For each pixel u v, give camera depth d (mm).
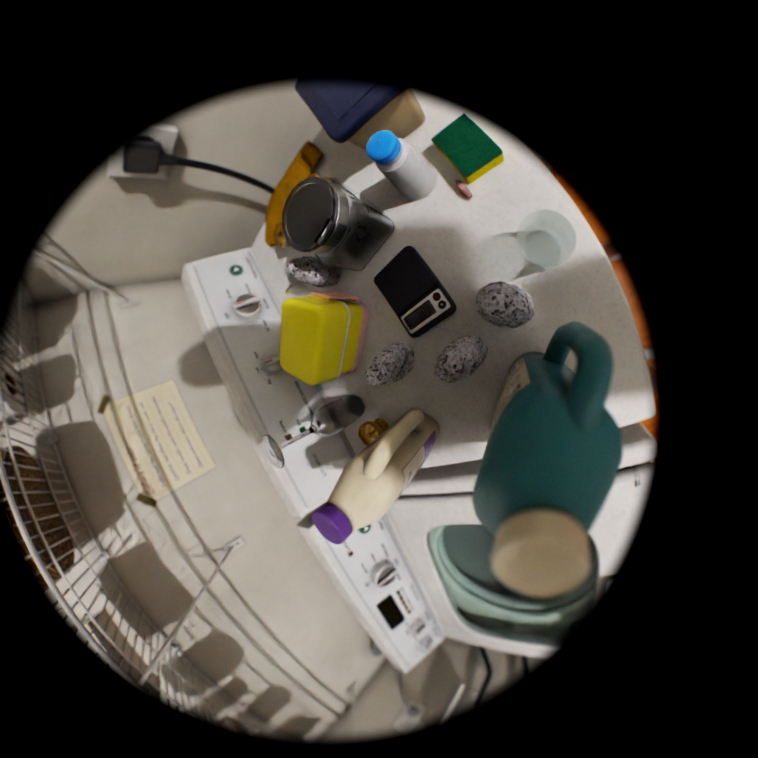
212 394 583
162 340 532
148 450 448
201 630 377
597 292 145
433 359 325
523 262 193
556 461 84
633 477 152
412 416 270
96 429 387
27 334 303
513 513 89
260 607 477
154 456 453
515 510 89
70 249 288
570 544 57
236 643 406
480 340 259
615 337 145
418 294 286
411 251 267
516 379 166
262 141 313
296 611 524
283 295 502
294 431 487
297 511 462
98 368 415
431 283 268
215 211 445
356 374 441
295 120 286
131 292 499
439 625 534
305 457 486
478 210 199
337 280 382
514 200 166
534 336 217
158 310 541
